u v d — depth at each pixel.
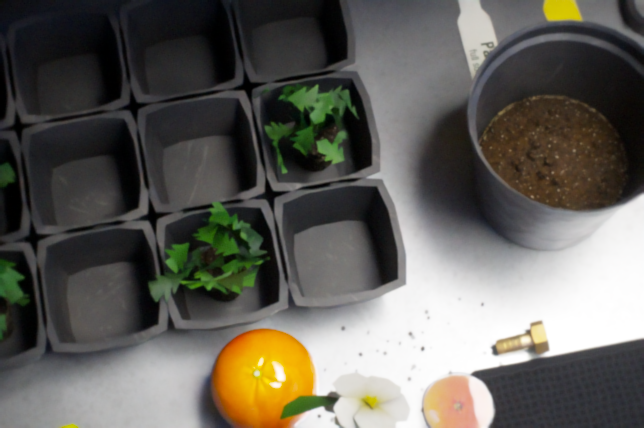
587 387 1.062
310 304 1.028
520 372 1.065
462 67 1.158
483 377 1.064
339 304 1.029
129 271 1.093
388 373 1.067
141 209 1.053
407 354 1.073
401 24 1.171
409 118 1.141
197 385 1.062
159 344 1.073
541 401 1.058
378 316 1.083
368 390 0.895
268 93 1.091
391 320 1.082
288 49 1.161
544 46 1.037
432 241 1.105
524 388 1.061
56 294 1.055
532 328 1.058
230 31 1.110
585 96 1.090
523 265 1.099
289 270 1.037
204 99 1.086
